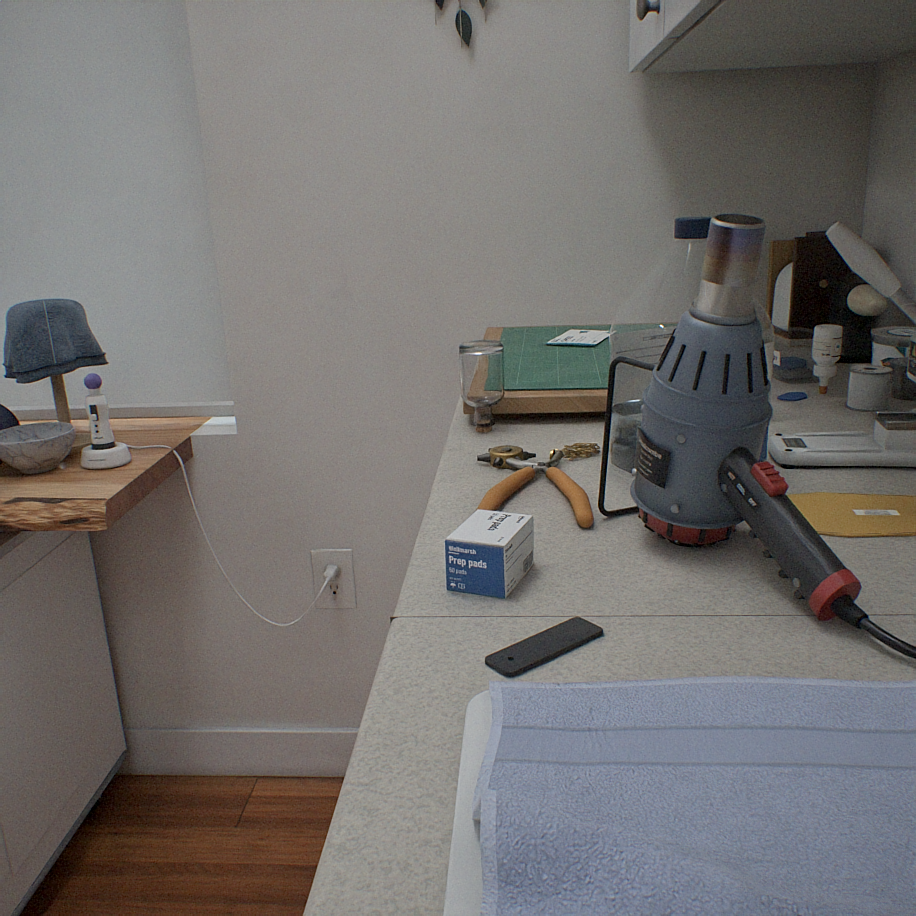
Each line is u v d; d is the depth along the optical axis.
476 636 0.571
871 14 0.948
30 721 1.515
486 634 0.573
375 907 0.361
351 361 1.640
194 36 1.493
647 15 1.209
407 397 1.653
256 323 1.631
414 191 1.543
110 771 1.802
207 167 1.554
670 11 1.019
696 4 0.866
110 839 1.744
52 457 1.486
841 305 1.305
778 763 0.425
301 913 1.547
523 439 0.993
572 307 1.583
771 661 0.528
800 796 0.402
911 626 0.561
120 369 1.764
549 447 0.960
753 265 0.596
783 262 1.493
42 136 1.641
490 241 1.559
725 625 0.572
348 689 1.847
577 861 0.346
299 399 1.668
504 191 1.532
